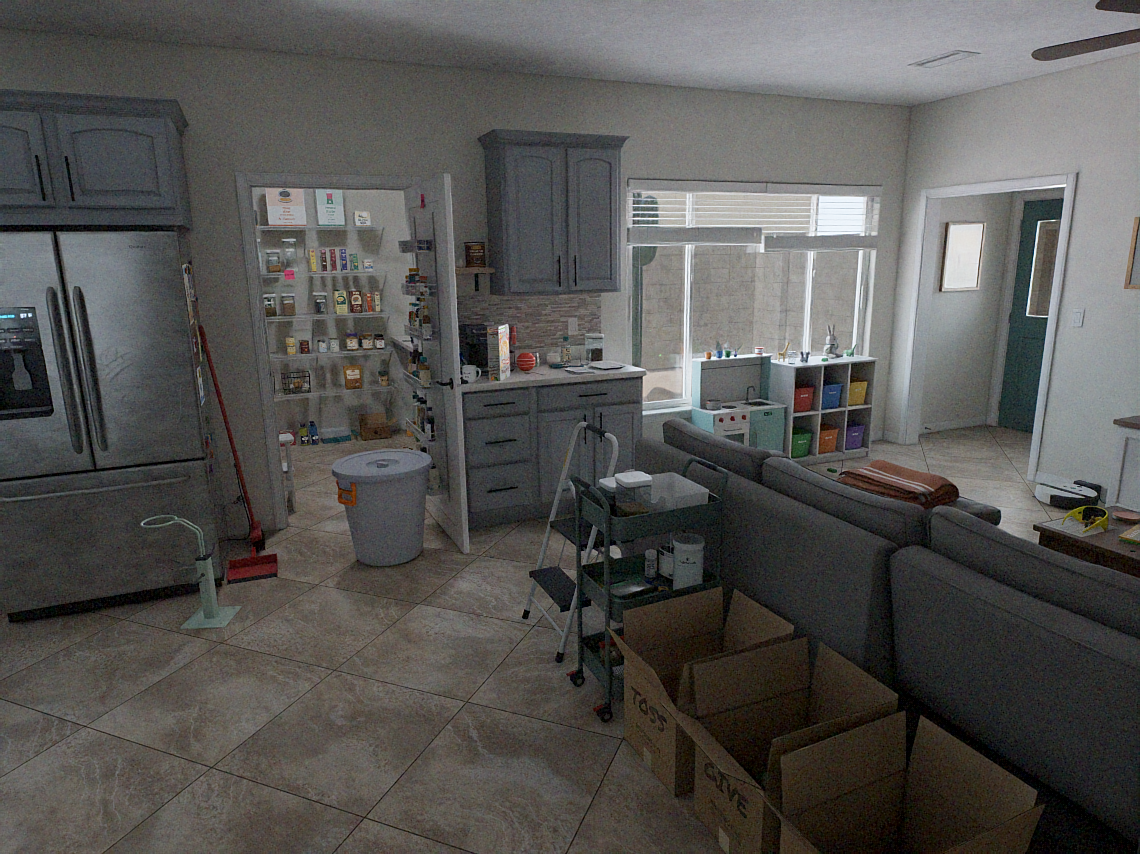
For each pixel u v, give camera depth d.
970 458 5.723
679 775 2.181
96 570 3.356
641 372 4.522
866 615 2.082
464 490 3.938
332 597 3.543
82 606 3.404
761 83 4.883
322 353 6.615
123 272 3.161
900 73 4.677
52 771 2.355
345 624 3.277
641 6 3.339
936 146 5.569
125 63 3.698
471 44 3.882
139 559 3.419
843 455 5.733
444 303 3.822
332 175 4.173
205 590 3.301
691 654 2.520
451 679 2.833
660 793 2.212
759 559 2.522
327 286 6.515
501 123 4.505
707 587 2.577
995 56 4.307
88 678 2.883
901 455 5.842
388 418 6.975
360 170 4.239
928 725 1.804
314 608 3.434
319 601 3.503
